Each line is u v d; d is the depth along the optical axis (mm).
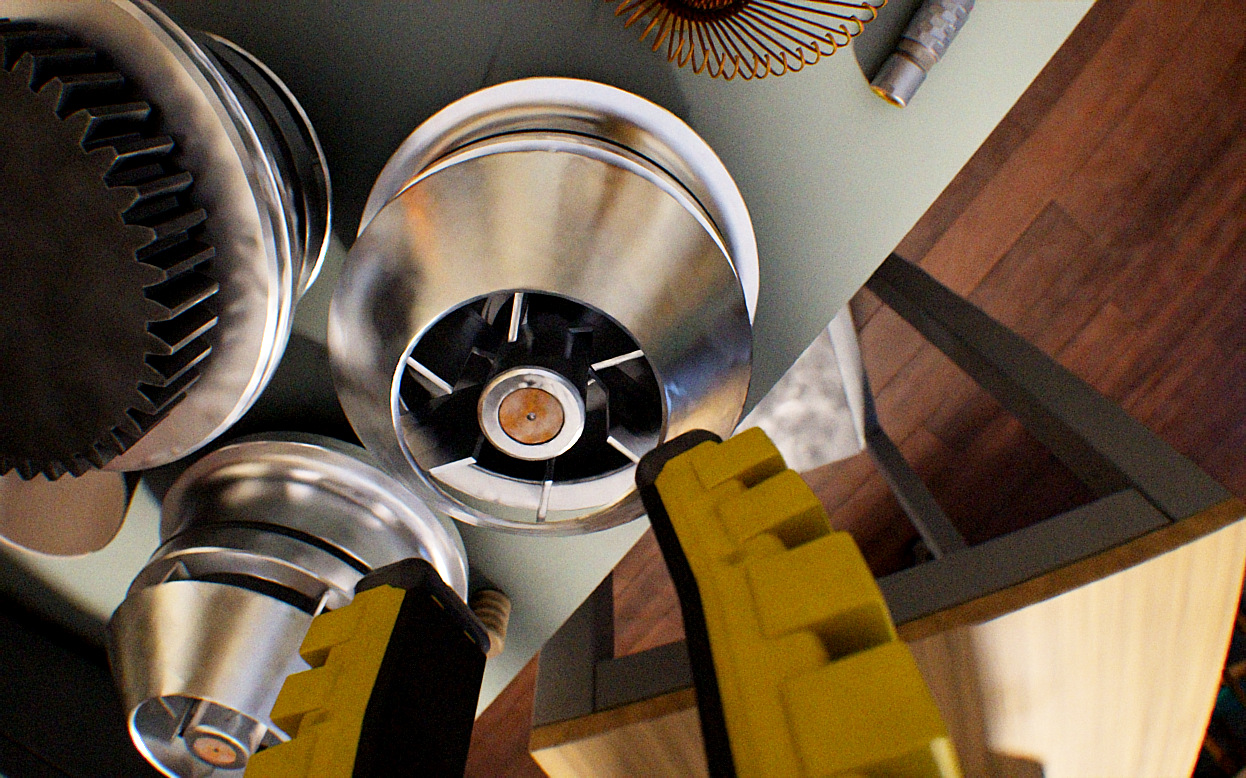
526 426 134
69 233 113
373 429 144
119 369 126
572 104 182
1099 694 338
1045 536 336
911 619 330
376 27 200
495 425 133
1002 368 474
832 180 223
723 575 68
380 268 133
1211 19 961
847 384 1097
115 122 112
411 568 95
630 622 1533
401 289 128
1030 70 206
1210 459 1363
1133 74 1013
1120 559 301
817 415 1007
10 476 239
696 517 77
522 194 128
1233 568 300
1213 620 317
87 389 128
